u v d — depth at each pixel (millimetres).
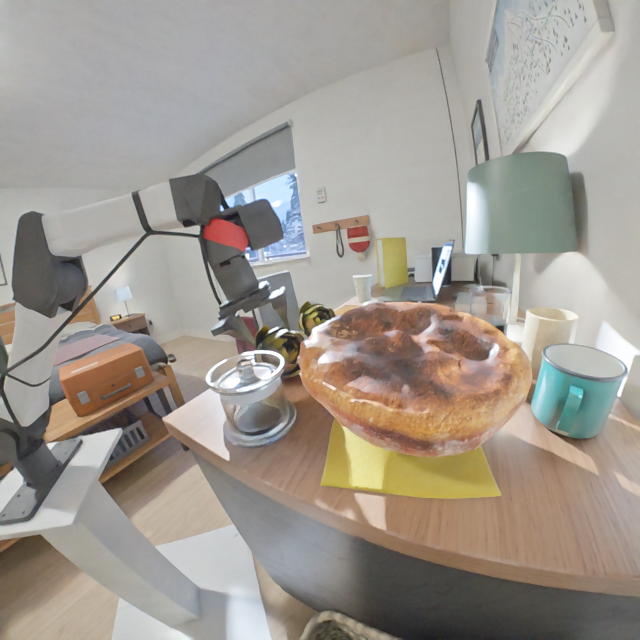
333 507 171
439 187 1394
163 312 3286
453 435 140
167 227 284
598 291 261
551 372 189
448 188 1368
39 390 231
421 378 181
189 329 3452
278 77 1324
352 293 1960
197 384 1903
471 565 113
